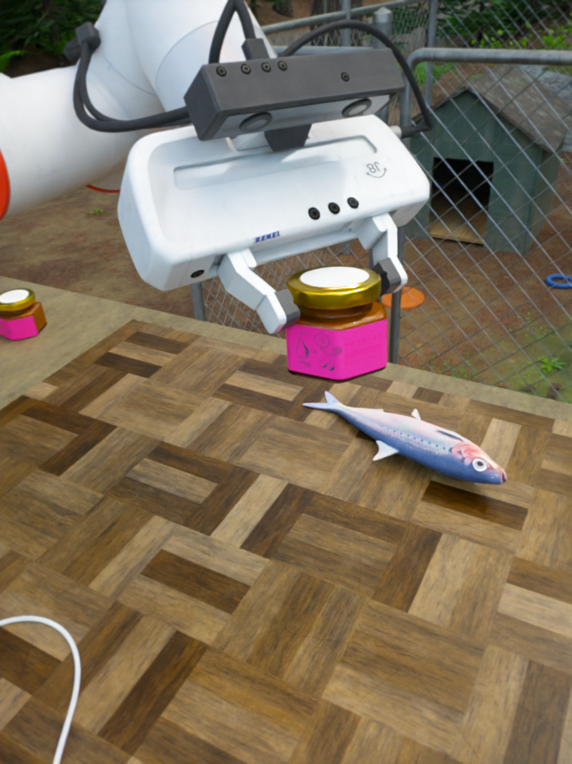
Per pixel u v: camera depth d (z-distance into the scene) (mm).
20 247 4124
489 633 480
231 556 555
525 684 444
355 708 437
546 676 448
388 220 402
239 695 449
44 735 430
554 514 577
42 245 4133
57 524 597
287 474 640
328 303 356
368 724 427
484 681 448
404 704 437
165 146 342
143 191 330
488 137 3408
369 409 710
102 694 453
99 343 881
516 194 3493
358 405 732
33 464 671
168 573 543
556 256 3601
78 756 417
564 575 520
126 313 957
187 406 746
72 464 669
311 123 361
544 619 487
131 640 490
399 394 746
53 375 817
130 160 333
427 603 505
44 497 628
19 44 11770
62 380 806
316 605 509
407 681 451
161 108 448
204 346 860
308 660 469
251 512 599
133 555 561
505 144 3386
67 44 438
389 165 410
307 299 360
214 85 304
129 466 662
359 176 397
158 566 550
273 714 436
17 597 528
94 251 3995
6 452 690
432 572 530
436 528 571
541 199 3677
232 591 524
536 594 507
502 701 435
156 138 340
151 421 725
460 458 595
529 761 401
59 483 645
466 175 4448
